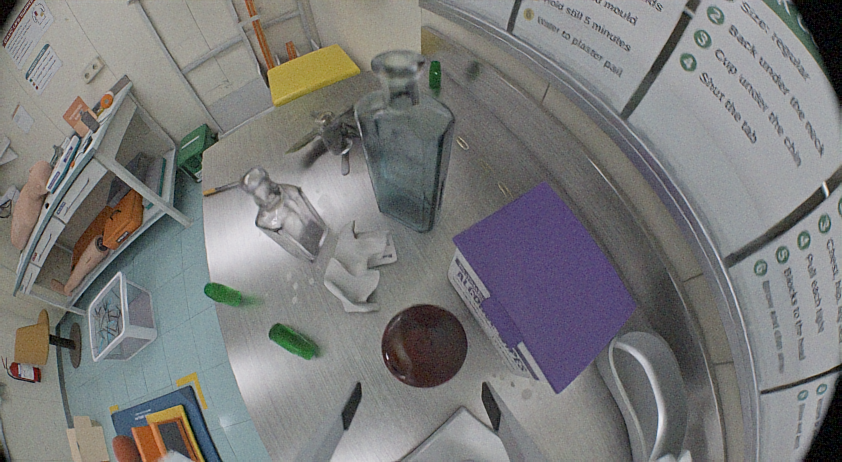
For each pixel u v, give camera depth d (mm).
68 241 956
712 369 127
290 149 322
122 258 1183
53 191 425
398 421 213
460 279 223
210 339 975
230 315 259
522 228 187
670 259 189
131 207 945
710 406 115
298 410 217
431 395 222
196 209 1282
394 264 277
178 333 981
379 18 526
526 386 218
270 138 370
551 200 196
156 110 1006
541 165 323
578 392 208
